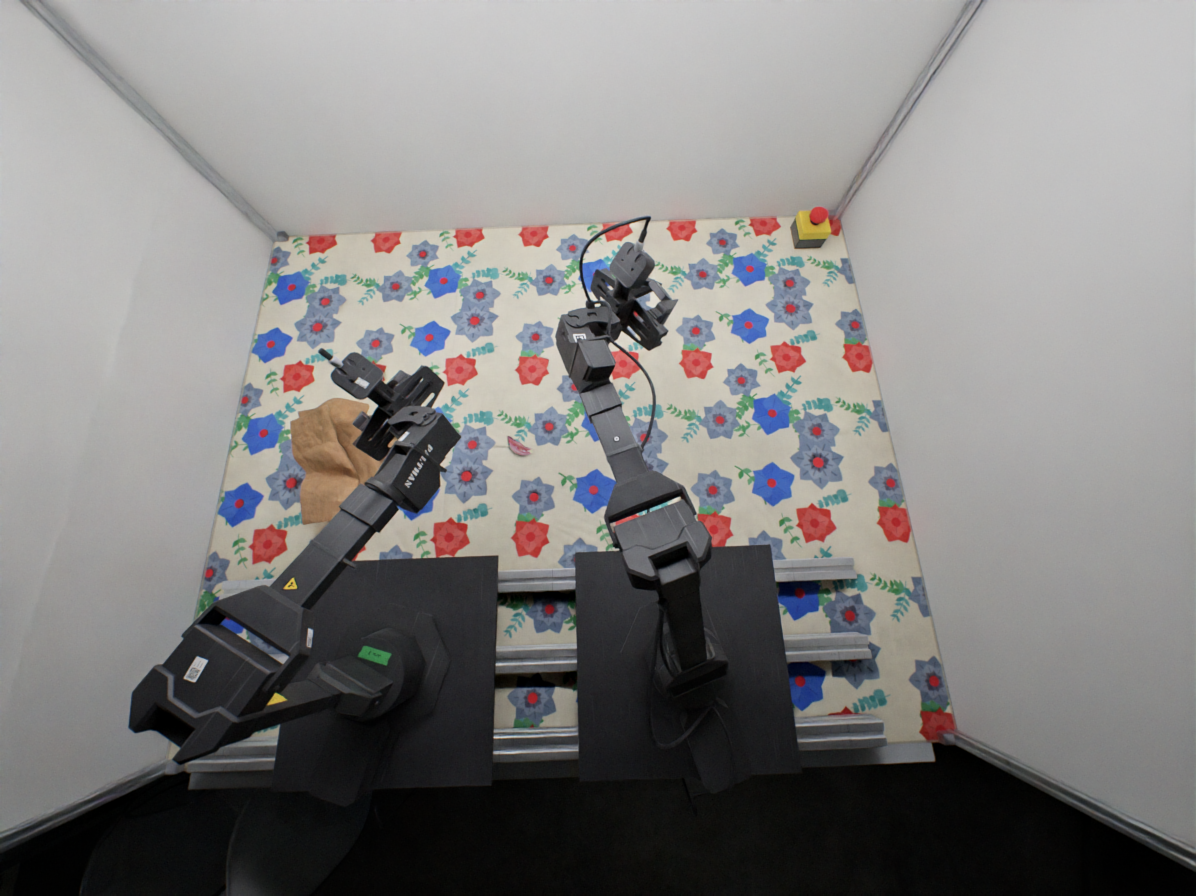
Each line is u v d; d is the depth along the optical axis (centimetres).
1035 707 62.2
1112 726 52.4
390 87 75.8
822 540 86.2
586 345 53.5
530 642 81.6
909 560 85.0
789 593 83.5
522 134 85.2
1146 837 47.9
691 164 93.2
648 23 68.1
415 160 89.7
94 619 67.1
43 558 61.2
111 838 99.2
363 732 68.9
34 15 62.0
